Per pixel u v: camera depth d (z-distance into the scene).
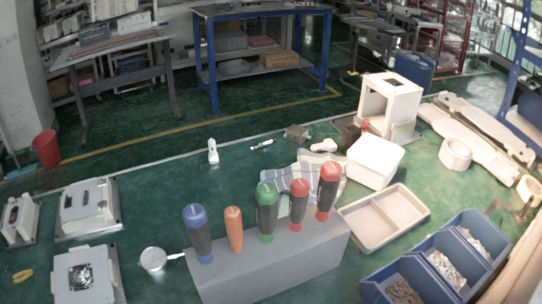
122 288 0.440
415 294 0.433
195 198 0.651
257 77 3.258
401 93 0.744
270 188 0.369
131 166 1.975
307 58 3.850
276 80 3.196
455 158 0.723
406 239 0.557
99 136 2.286
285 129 0.858
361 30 5.620
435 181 0.703
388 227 0.582
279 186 0.658
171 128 2.386
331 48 4.311
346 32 5.327
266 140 0.808
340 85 3.147
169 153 2.109
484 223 0.497
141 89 3.049
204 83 2.648
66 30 2.194
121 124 2.444
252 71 2.851
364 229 0.580
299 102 2.779
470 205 0.624
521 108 0.992
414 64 2.000
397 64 2.137
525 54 0.765
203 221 0.338
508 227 0.548
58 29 2.177
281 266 0.413
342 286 0.478
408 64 2.034
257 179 0.709
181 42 2.945
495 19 3.975
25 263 0.434
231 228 0.371
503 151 0.811
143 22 2.157
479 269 0.410
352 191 0.678
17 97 1.637
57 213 0.563
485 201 0.631
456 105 1.011
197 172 0.723
